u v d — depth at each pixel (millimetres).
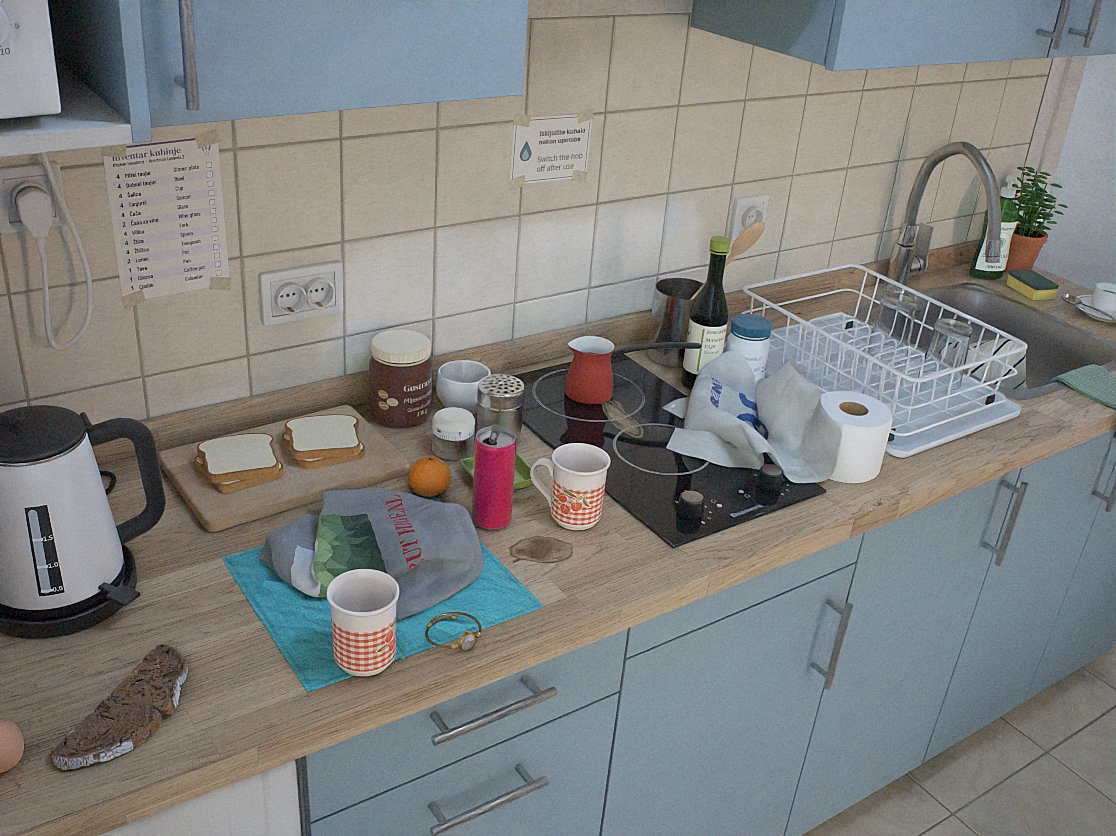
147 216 1420
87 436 1206
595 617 1315
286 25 1091
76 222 1373
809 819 2024
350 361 1701
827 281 2245
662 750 1615
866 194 2217
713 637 1553
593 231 1859
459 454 1595
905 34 1602
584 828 1592
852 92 2062
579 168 1780
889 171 2226
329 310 1627
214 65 1069
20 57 916
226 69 1077
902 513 1618
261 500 1446
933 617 1931
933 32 1635
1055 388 1957
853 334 2096
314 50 1119
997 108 2337
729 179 1982
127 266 1435
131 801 1036
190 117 1079
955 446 1746
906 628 1890
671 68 1795
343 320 1663
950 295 2350
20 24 905
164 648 1188
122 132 991
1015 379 2149
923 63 1653
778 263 2161
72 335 1435
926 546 1795
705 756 1695
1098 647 2514
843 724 1920
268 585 1321
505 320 1837
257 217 1508
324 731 1141
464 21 1199
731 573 1434
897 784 2300
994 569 1987
